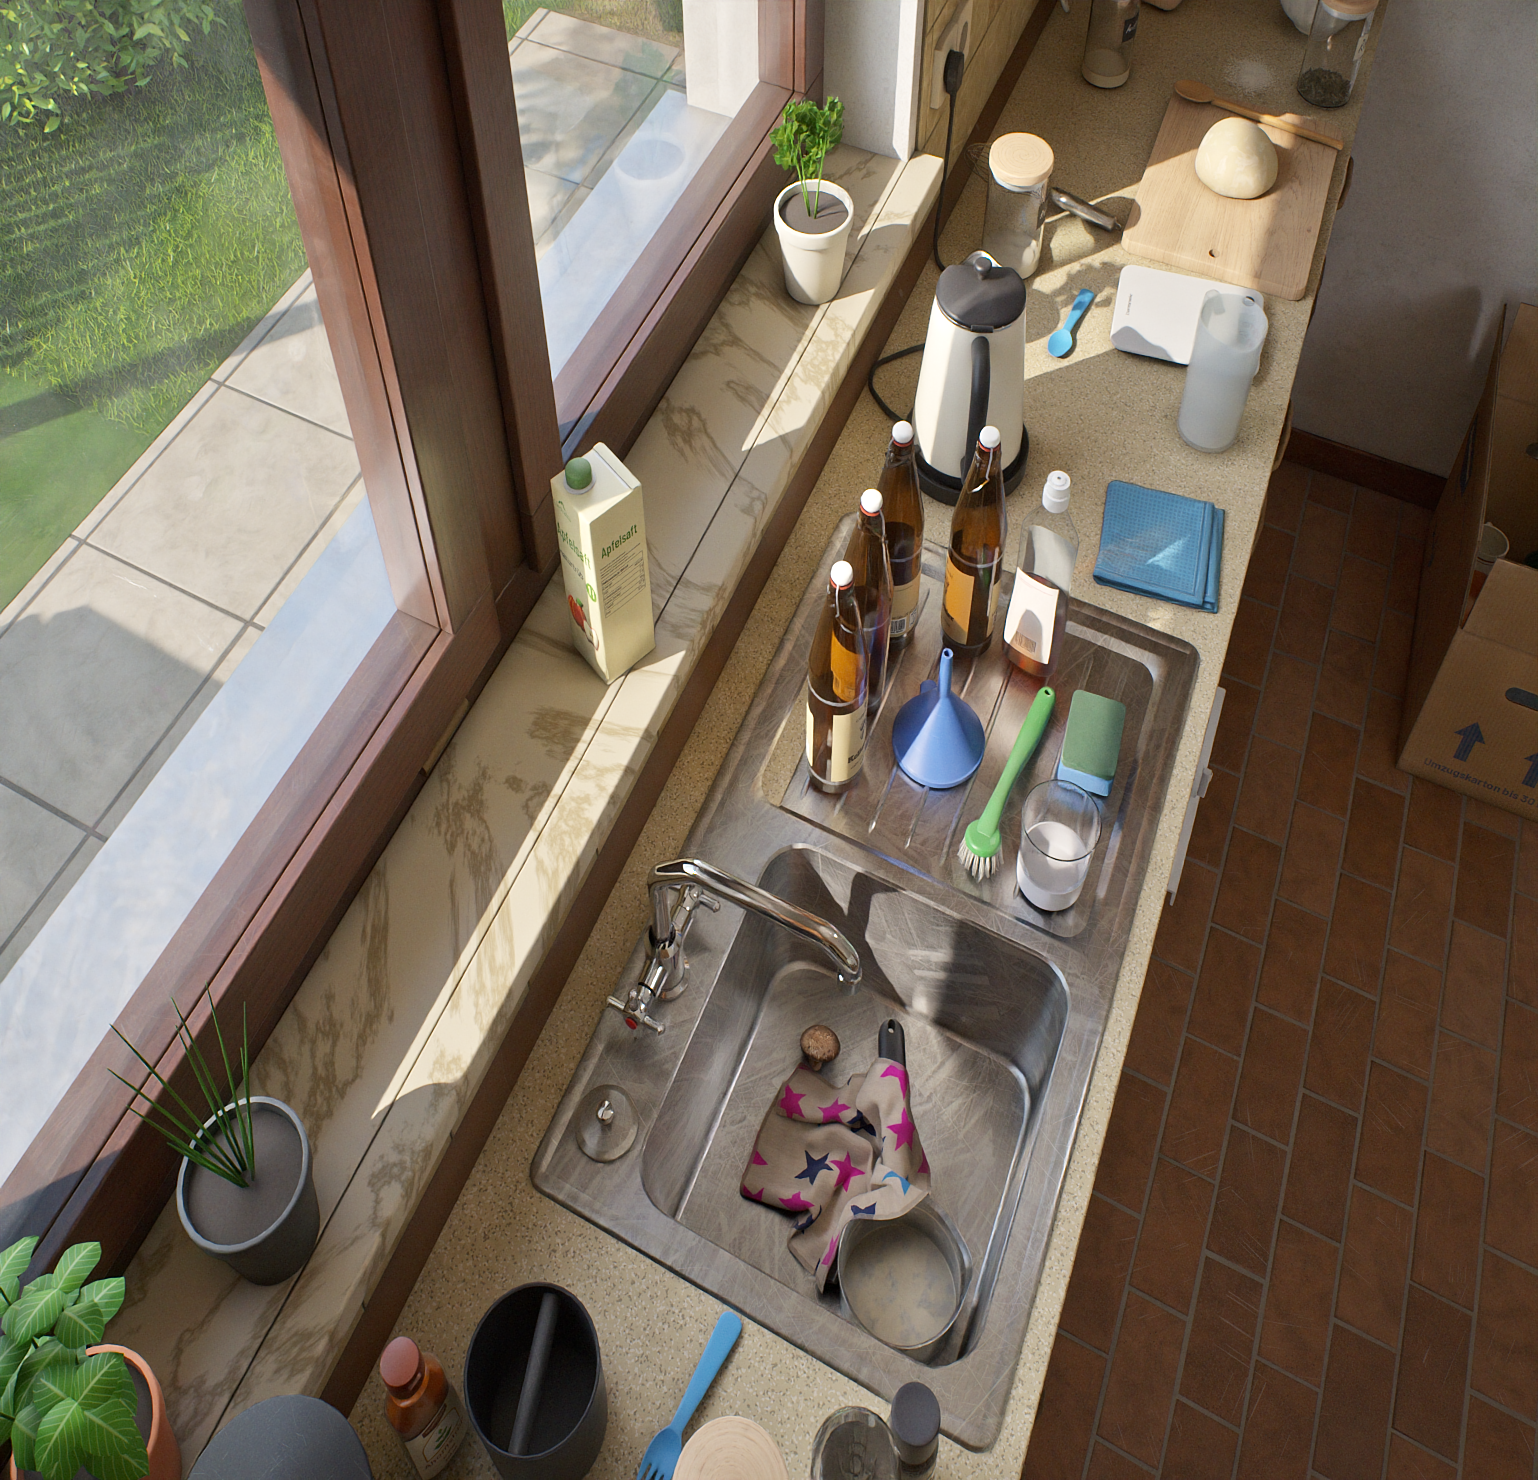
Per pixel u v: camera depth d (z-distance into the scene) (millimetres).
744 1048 1590
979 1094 1556
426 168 1131
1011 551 1772
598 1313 1261
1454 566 2630
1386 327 2904
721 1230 1478
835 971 1640
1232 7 2499
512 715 1432
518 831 1353
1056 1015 1462
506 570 1436
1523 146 2577
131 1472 916
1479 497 2483
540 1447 1194
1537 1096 2335
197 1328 1100
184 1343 1094
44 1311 880
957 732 1563
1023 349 1731
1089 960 1445
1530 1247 2198
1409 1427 2057
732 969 1488
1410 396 2969
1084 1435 2060
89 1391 862
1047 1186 1313
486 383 1304
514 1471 1122
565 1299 1174
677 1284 1274
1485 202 2666
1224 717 2790
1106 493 1826
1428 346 2885
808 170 1660
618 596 1390
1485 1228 2217
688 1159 1490
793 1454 1193
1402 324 2884
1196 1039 2408
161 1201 1150
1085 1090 1365
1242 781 2705
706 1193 1501
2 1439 915
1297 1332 2135
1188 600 1706
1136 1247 2213
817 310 1786
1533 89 2513
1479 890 2558
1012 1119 1539
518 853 1339
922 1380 1221
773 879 1546
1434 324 2852
